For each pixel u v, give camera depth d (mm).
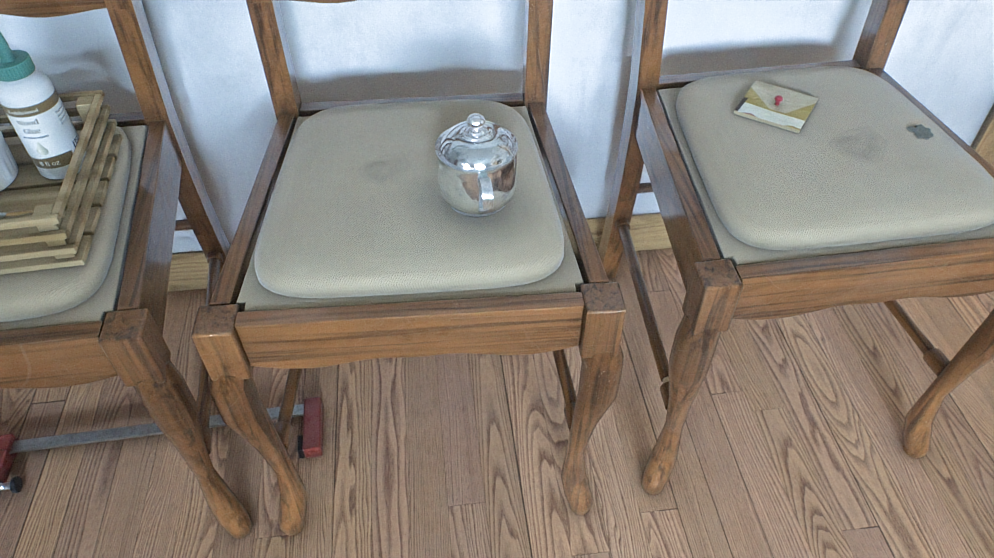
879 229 841
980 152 1411
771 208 850
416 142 940
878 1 1066
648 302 1155
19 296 769
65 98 896
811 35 1201
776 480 1144
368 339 799
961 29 1226
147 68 979
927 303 1395
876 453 1176
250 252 860
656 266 1467
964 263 848
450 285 797
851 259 832
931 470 1154
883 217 844
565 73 1199
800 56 1227
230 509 1050
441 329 796
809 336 1341
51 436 1188
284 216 848
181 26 1070
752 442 1191
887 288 861
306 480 1150
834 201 856
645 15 1007
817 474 1151
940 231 854
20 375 789
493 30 1131
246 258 846
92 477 1156
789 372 1286
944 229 853
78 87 1119
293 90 1020
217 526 1099
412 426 1216
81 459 1178
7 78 791
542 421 1221
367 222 836
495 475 1154
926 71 1278
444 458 1175
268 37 965
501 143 783
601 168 1348
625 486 1139
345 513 1112
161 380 813
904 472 1152
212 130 1198
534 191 877
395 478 1151
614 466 1163
